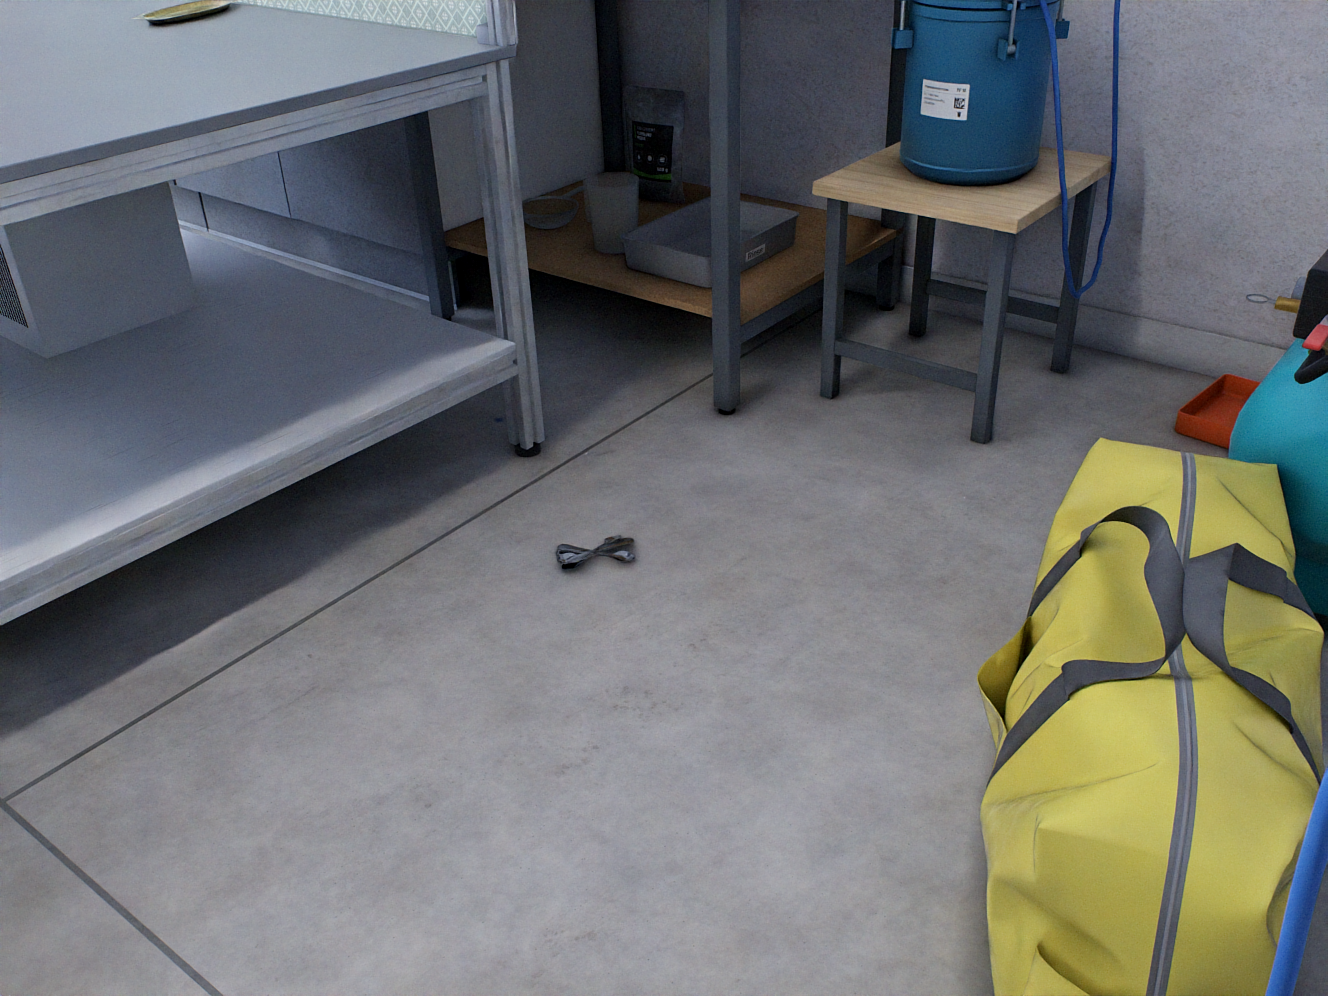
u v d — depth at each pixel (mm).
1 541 1616
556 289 2985
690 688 1679
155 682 1725
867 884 1377
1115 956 1037
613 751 1576
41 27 2167
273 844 1456
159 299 2256
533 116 2901
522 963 1300
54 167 1419
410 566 1959
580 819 1475
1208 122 2265
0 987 1294
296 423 1886
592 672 1715
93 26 2159
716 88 2058
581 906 1363
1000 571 1897
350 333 2185
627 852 1428
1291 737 1143
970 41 2017
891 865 1399
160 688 1714
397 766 1564
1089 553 1395
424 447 2304
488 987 1275
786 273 2484
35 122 1551
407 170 2684
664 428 2341
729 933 1325
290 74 1756
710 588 1881
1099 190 2448
